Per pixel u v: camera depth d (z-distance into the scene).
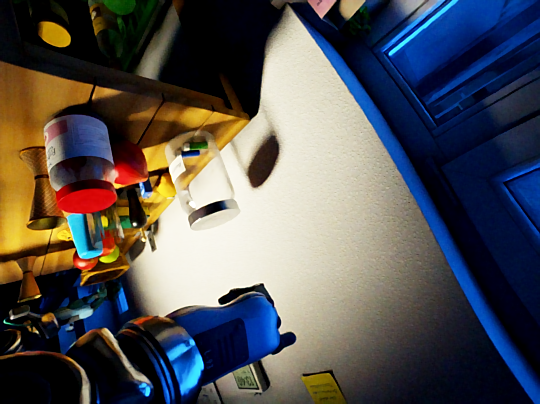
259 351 0.180
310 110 0.436
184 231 0.699
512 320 0.432
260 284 0.241
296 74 0.449
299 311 0.468
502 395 0.281
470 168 0.449
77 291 1.754
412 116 0.531
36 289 0.594
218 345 0.156
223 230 0.592
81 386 0.091
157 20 0.780
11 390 0.085
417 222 0.336
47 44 0.756
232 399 0.614
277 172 0.487
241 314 0.177
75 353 0.106
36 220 0.307
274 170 0.491
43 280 2.149
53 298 2.185
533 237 0.397
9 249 0.539
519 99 0.413
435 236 0.323
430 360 0.326
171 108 0.374
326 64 0.411
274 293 0.505
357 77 0.602
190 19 0.572
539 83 0.398
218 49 0.582
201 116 0.423
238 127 0.503
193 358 0.133
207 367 0.148
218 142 0.523
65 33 0.675
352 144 0.392
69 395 0.088
